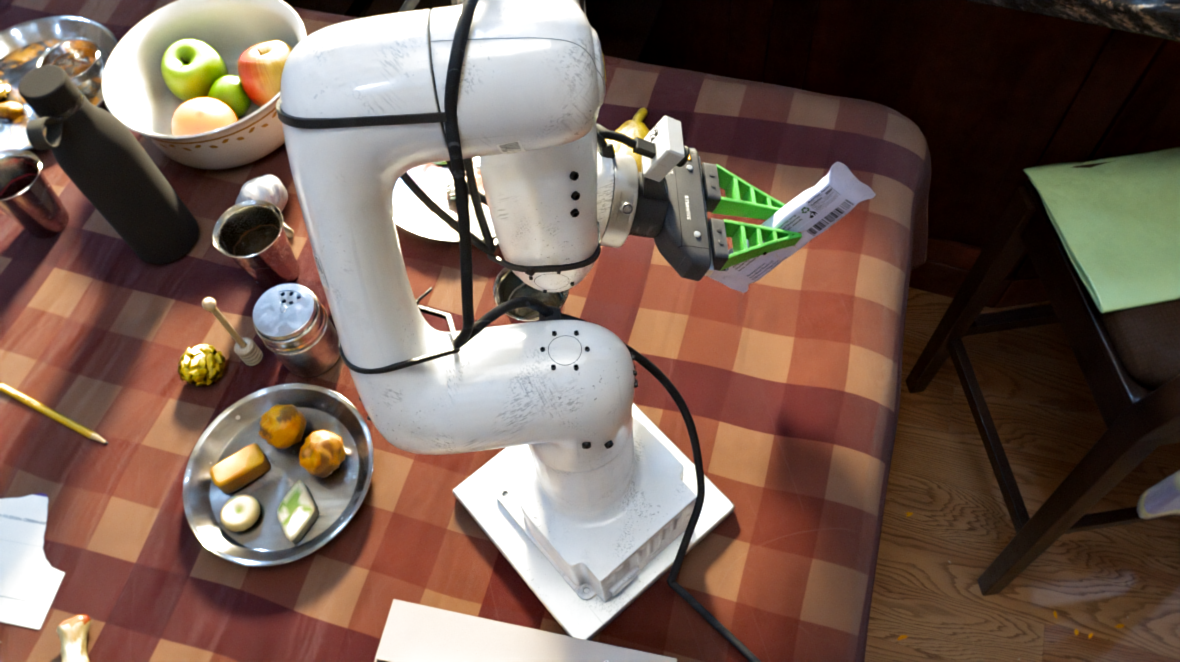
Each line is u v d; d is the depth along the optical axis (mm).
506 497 787
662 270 922
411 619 697
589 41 447
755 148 991
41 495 830
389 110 438
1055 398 1628
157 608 772
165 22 1035
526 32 436
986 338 1699
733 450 817
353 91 435
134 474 835
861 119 992
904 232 922
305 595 771
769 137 994
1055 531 1210
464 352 546
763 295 899
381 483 820
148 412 870
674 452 806
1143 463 1556
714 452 817
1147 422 948
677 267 723
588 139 591
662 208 714
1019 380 1651
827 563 748
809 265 907
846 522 766
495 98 439
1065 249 1089
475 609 757
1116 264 1029
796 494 782
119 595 779
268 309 819
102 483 831
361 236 478
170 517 813
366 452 820
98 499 823
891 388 838
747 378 853
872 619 1450
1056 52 1218
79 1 1189
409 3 496
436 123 444
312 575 780
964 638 1427
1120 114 1261
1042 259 1138
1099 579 1461
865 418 814
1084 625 1426
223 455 840
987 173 1452
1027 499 1536
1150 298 1006
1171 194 1079
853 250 901
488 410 538
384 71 433
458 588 767
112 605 775
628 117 1028
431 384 536
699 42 1424
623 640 738
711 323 886
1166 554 1475
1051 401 1626
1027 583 1464
